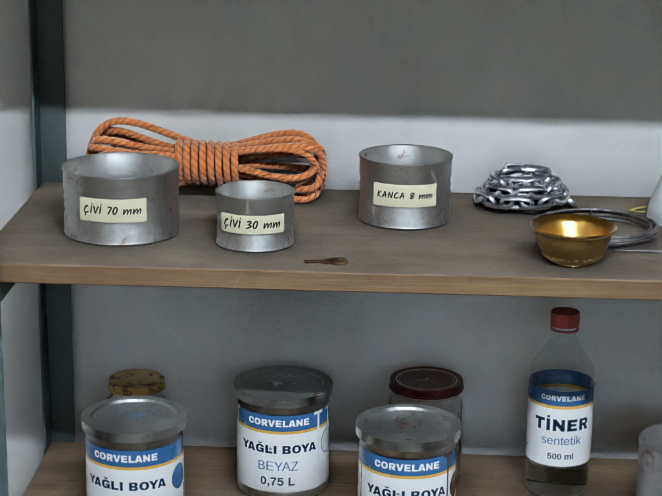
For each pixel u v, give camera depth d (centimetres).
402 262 164.8
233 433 202.8
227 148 184.9
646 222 178.2
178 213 173.3
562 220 168.1
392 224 176.3
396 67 189.8
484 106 190.6
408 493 174.3
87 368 201.3
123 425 176.4
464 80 189.9
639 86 189.2
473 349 198.5
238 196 173.0
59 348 199.9
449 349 198.7
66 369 200.6
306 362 199.9
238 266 162.7
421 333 198.3
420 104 190.8
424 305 197.3
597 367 198.5
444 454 174.8
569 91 189.7
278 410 184.3
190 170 185.2
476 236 174.4
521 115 190.7
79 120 193.1
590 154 191.5
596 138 191.0
